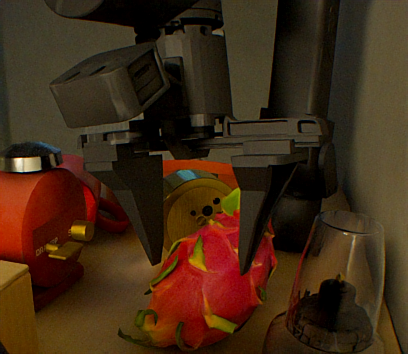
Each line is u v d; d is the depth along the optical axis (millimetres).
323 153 410
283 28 396
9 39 3513
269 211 290
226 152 3327
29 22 3388
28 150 363
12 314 264
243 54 2945
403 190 388
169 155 3410
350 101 701
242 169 250
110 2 211
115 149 309
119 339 363
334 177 445
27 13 3356
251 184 259
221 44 258
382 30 468
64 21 3291
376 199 500
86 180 505
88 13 217
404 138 386
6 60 3611
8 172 384
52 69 3515
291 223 471
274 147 249
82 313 400
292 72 403
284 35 398
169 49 255
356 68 640
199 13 245
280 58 408
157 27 254
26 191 361
